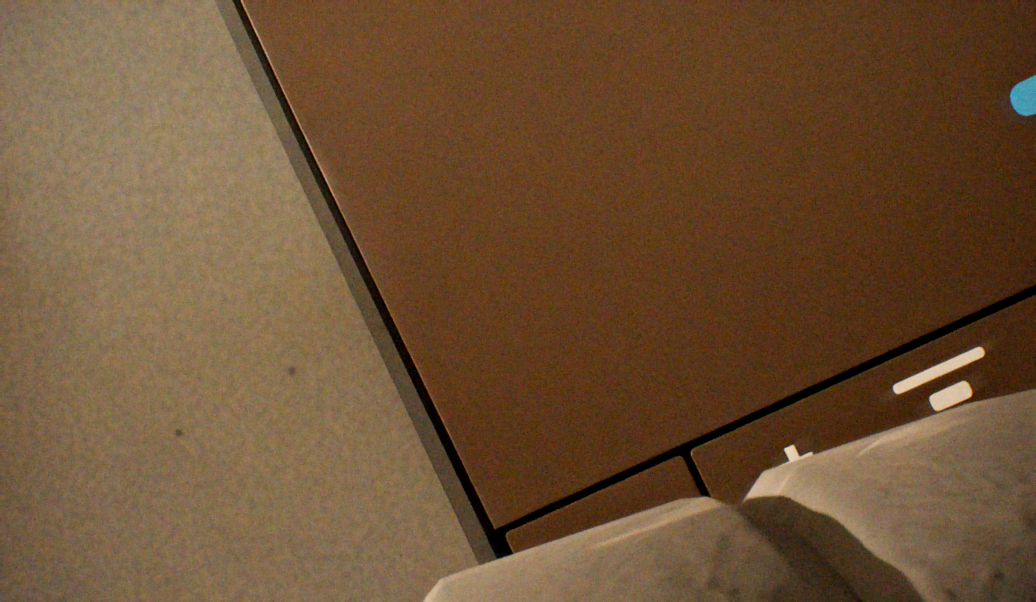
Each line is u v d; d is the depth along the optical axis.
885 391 0.129
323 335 0.169
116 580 0.176
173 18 0.171
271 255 0.170
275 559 0.172
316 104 0.136
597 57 0.131
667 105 0.130
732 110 0.129
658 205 0.131
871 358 0.129
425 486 0.168
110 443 0.175
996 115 0.125
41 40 0.175
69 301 0.176
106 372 0.175
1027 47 0.124
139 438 0.175
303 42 0.136
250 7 0.137
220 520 0.173
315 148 0.137
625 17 0.130
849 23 0.127
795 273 0.130
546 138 0.132
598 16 0.131
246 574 0.173
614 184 0.132
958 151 0.126
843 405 0.130
